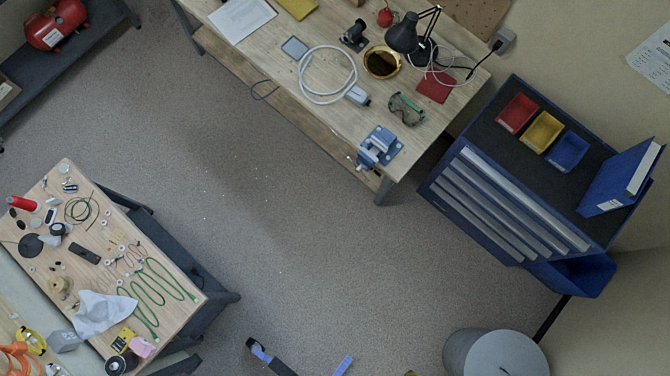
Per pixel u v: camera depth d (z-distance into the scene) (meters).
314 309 2.521
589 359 1.869
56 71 2.690
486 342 1.941
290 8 1.998
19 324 1.375
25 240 1.702
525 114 1.768
